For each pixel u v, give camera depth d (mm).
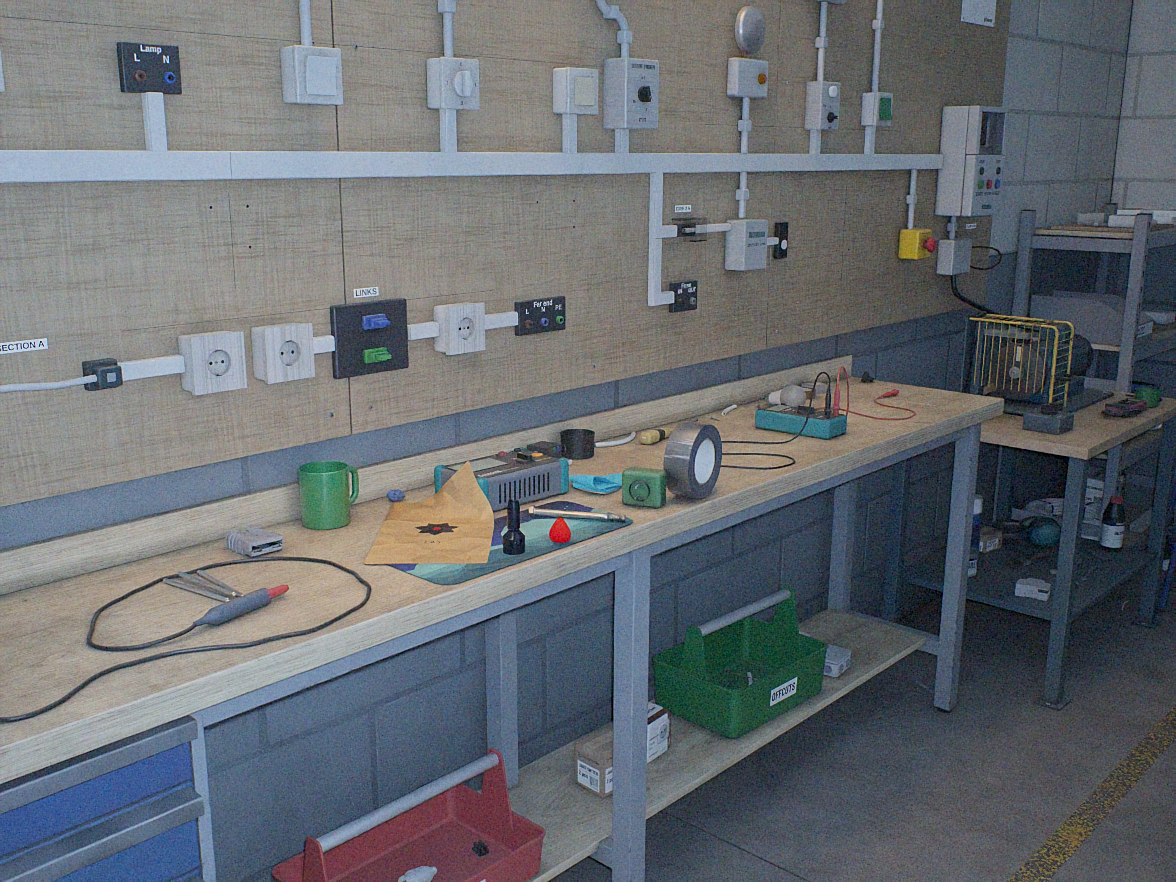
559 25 2133
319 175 1795
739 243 2588
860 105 2937
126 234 1604
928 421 2640
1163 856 2456
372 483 2022
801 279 2873
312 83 1724
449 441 2163
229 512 1823
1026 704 3135
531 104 2116
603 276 2337
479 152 2028
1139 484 4496
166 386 1686
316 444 1944
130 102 1578
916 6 3057
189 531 1777
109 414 1630
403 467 2067
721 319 2656
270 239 1770
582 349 2328
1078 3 3909
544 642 2459
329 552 1761
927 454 3647
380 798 2188
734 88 2508
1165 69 4227
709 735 2550
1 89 1415
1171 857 2452
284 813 2026
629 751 2053
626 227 2363
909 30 3051
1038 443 3016
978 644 3519
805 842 2502
